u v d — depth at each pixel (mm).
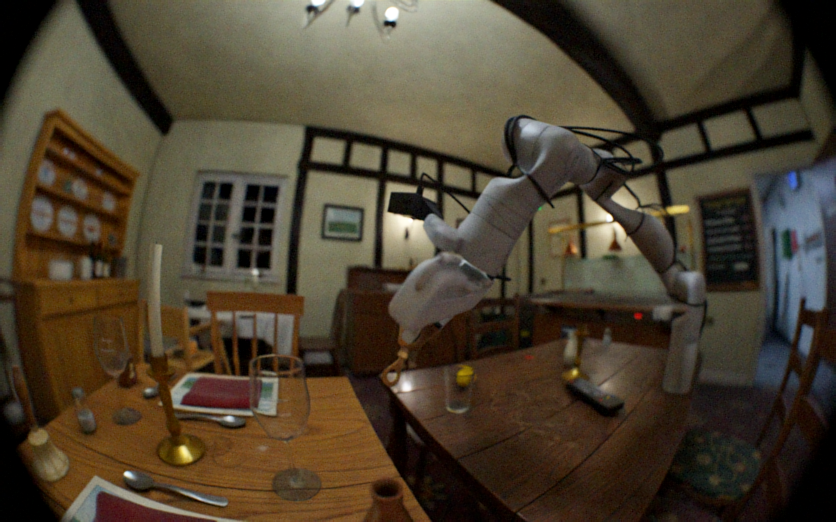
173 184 1897
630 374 575
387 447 1027
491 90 2018
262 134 2392
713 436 307
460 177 3544
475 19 1219
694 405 956
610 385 538
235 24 988
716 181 1214
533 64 1575
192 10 671
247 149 2316
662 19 611
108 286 899
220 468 212
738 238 1024
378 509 150
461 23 1273
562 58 1418
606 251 2549
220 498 155
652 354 695
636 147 2079
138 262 1665
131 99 984
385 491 173
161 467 146
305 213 2613
